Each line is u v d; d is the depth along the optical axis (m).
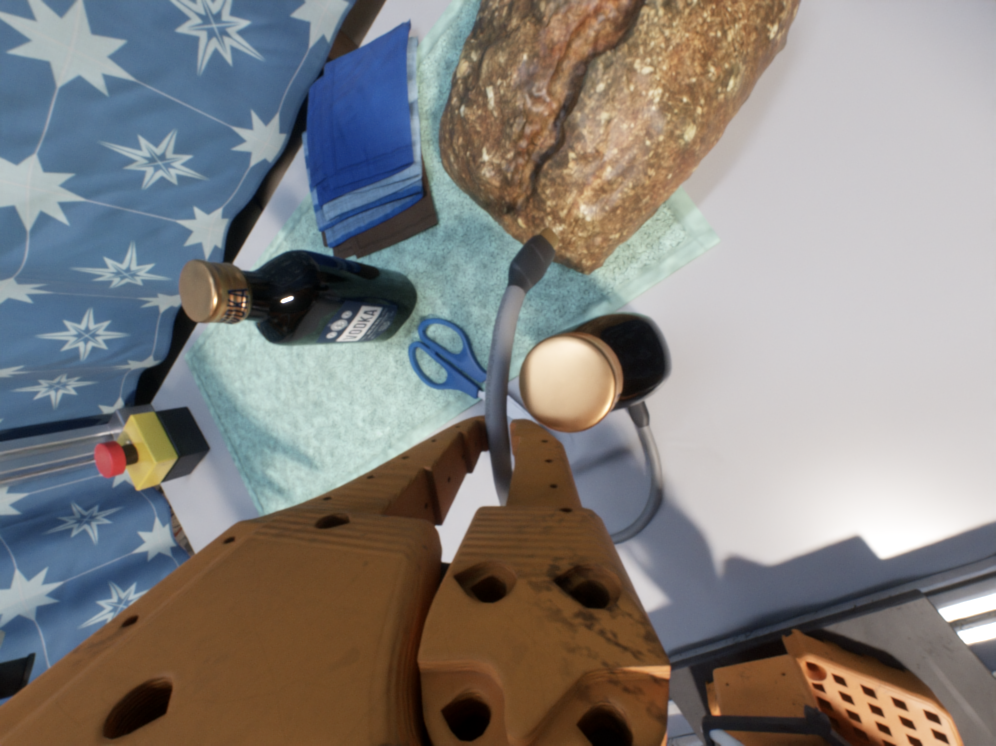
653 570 0.239
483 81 0.162
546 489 0.069
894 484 0.184
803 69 0.180
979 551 0.174
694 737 0.237
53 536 0.409
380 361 0.309
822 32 0.176
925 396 0.176
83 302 0.357
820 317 0.189
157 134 0.272
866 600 0.191
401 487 0.073
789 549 0.206
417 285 0.284
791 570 0.207
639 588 0.244
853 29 0.171
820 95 0.179
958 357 0.170
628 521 0.242
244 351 0.384
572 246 0.185
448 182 0.263
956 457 0.174
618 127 0.147
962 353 0.169
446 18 0.249
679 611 0.235
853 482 0.191
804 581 0.205
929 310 0.172
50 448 0.424
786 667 0.159
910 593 0.169
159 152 0.283
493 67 0.157
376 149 0.265
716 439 0.215
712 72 0.141
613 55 0.133
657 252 0.213
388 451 0.317
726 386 0.210
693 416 0.219
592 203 0.165
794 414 0.198
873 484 0.188
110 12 0.212
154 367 0.885
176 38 0.238
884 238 0.175
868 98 0.172
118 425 0.455
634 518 0.240
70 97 0.231
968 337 0.168
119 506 0.467
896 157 0.170
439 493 0.084
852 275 0.182
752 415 0.206
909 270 0.173
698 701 0.211
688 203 0.203
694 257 0.205
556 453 0.082
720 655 0.204
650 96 0.141
